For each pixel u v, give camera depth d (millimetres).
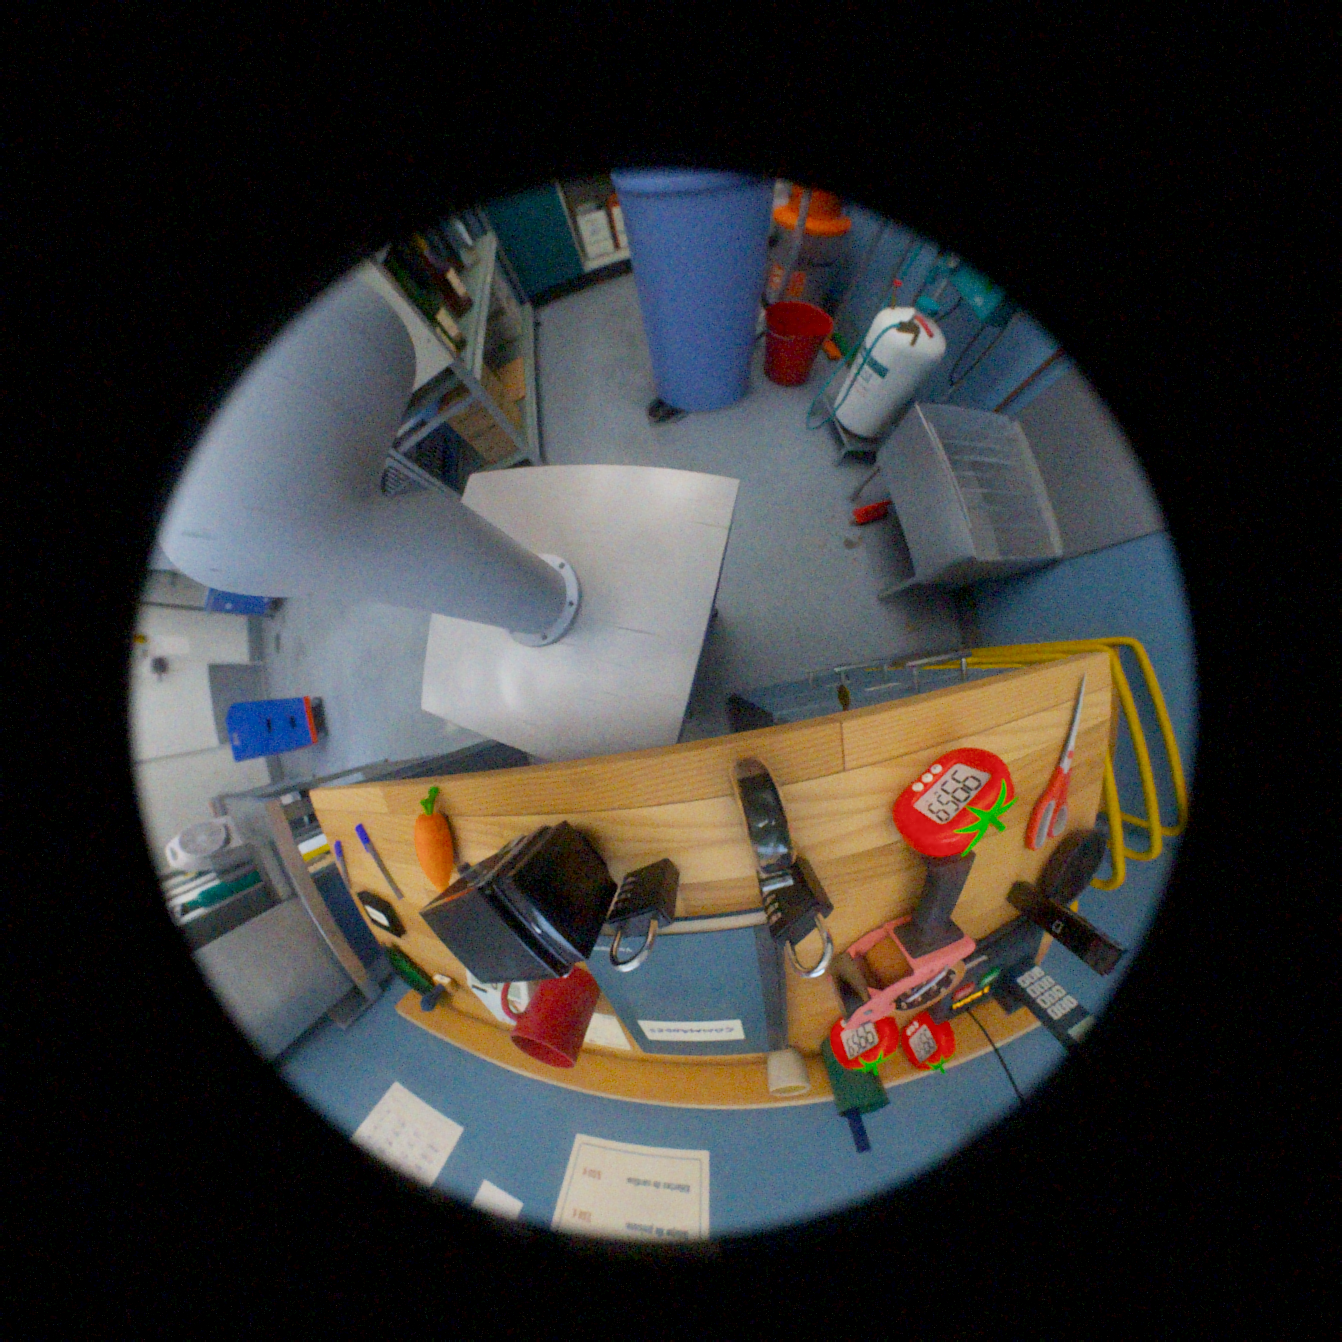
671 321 475
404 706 1223
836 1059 186
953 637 809
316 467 50
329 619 1304
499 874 131
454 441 847
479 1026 316
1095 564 263
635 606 300
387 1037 249
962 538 417
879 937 190
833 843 193
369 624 1220
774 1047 207
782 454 828
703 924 208
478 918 122
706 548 282
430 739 1211
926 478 445
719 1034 212
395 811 267
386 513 90
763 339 735
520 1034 159
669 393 790
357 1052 197
